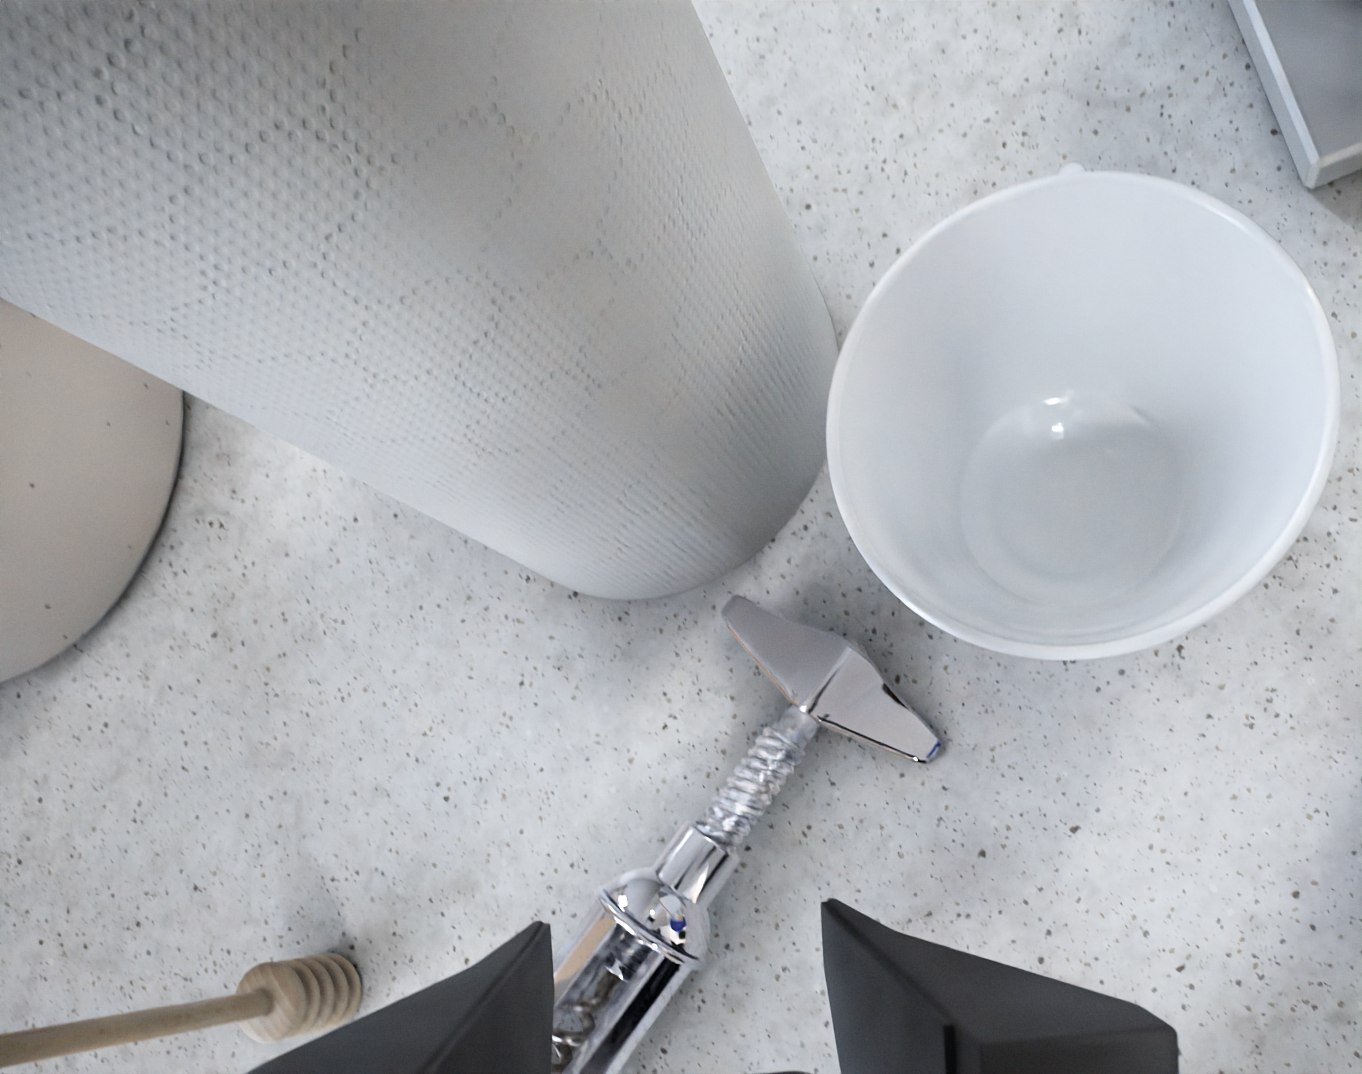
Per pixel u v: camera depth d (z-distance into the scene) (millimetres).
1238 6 256
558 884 282
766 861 270
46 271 122
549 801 285
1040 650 194
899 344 217
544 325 160
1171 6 266
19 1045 205
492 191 136
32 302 133
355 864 297
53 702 327
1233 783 246
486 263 143
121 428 299
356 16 108
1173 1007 244
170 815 313
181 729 315
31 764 327
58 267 121
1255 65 257
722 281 192
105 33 96
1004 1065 102
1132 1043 103
